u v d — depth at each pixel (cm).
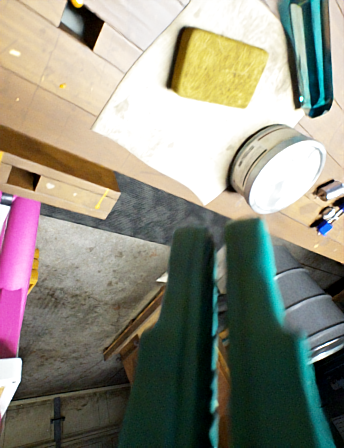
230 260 6.4
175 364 5.0
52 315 198.4
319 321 180.1
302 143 26.2
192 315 5.7
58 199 27.8
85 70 20.3
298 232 49.1
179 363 5.0
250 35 22.1
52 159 26.6
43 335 215.2
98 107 22.5
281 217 43.7
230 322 5.3
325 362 313.8
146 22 19.4
